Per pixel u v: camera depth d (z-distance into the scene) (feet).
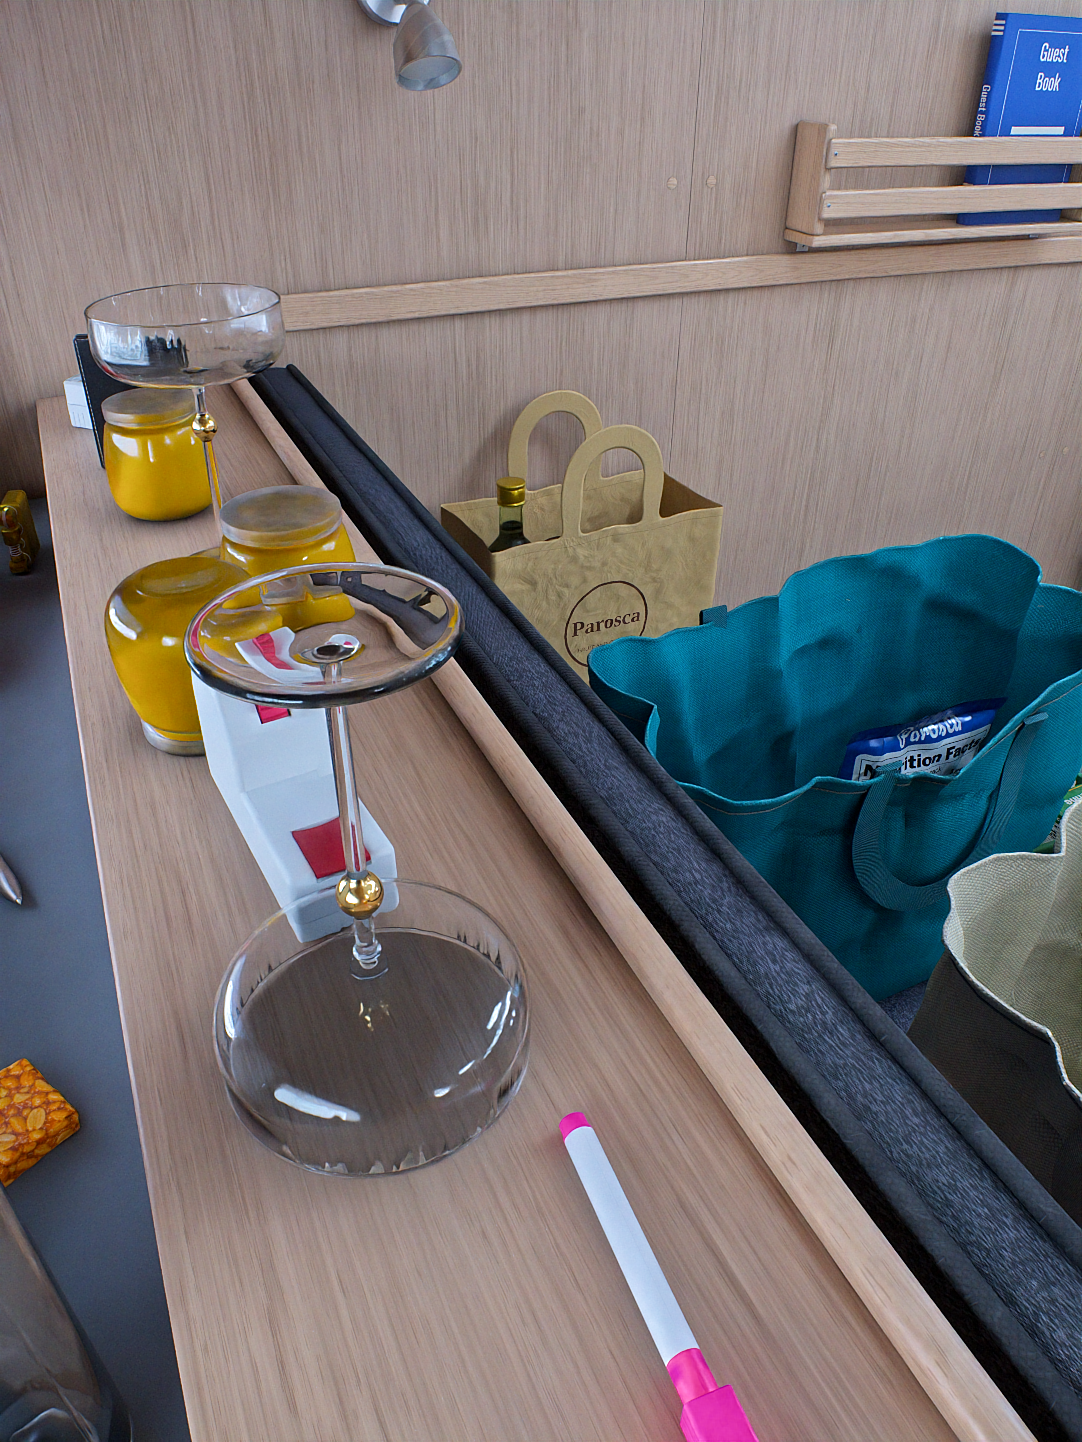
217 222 3.051
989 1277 0.896
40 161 2.780
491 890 1.349
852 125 3.741
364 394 3.523
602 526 4.116
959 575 2.958
